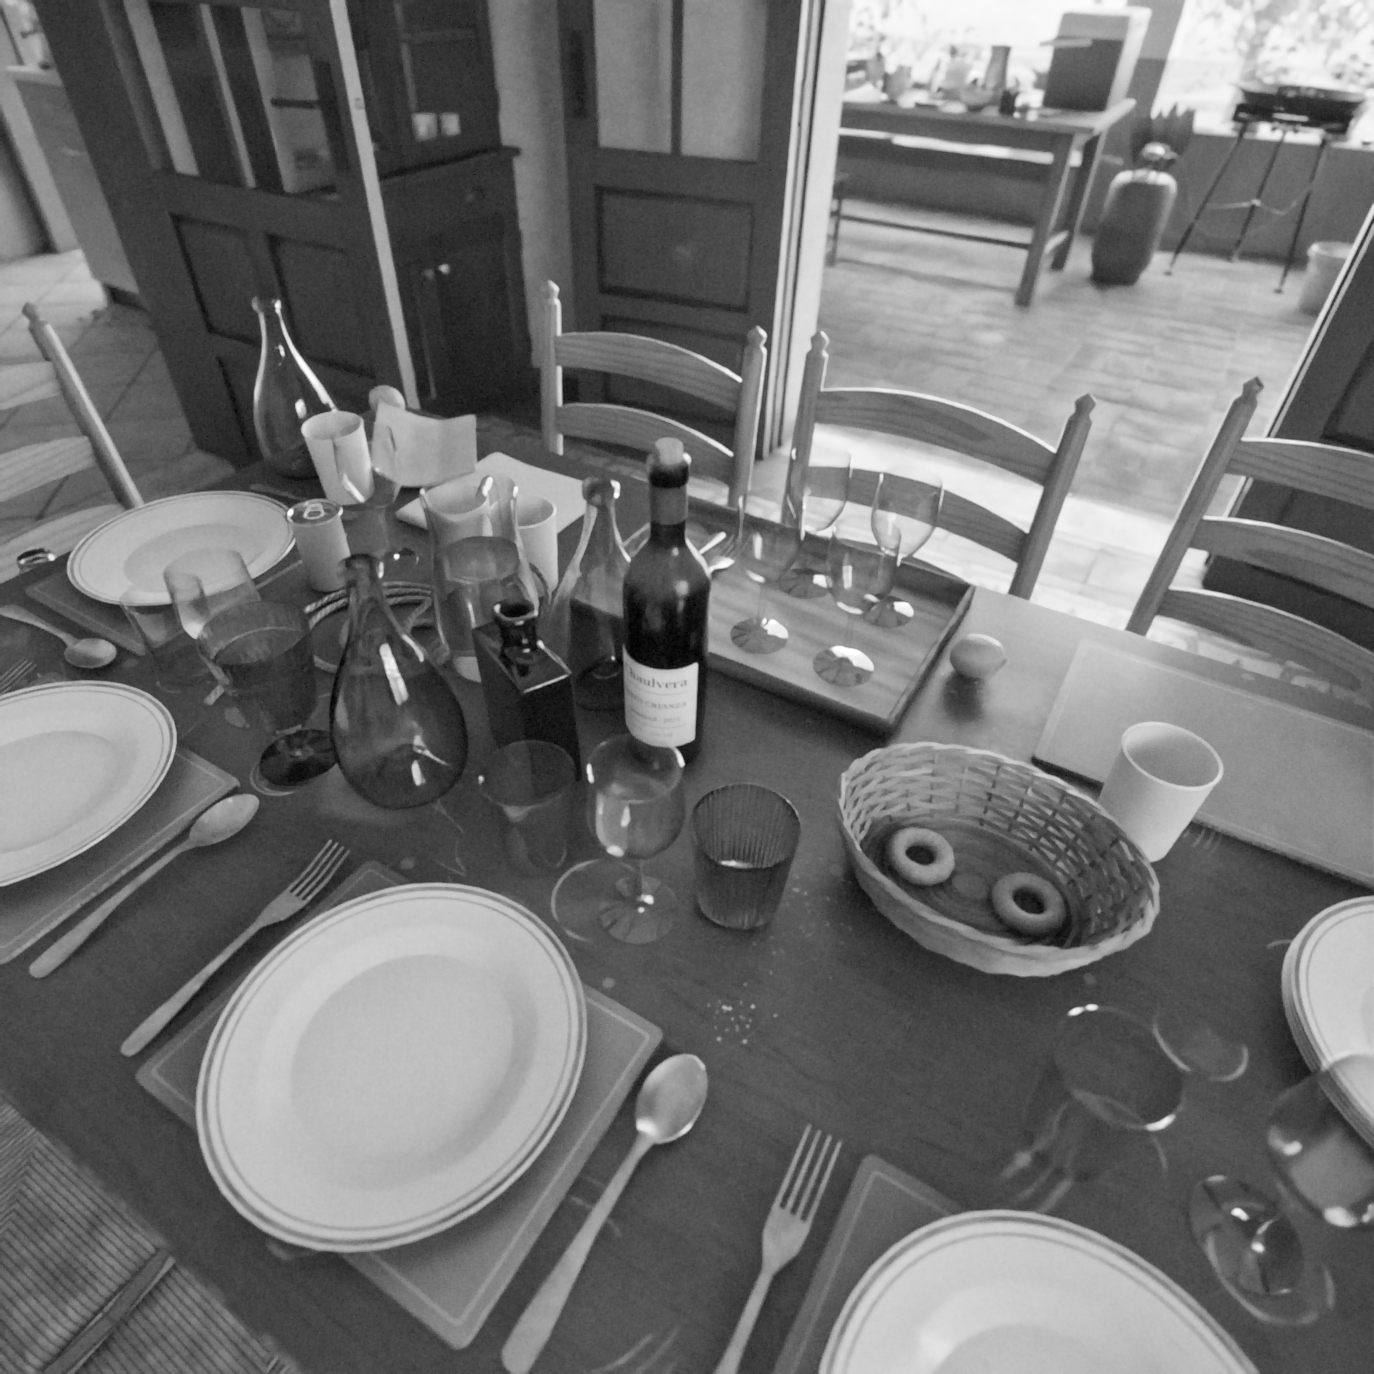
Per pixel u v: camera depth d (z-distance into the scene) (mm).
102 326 3769
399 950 655
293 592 1021
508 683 728
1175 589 1331
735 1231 531
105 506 1448
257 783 796
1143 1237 533
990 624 999
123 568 1031
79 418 1381
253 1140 543
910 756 838
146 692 886
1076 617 1012
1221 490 2840
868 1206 537
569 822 769
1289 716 881
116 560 1036
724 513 1148
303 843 746
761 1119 581
